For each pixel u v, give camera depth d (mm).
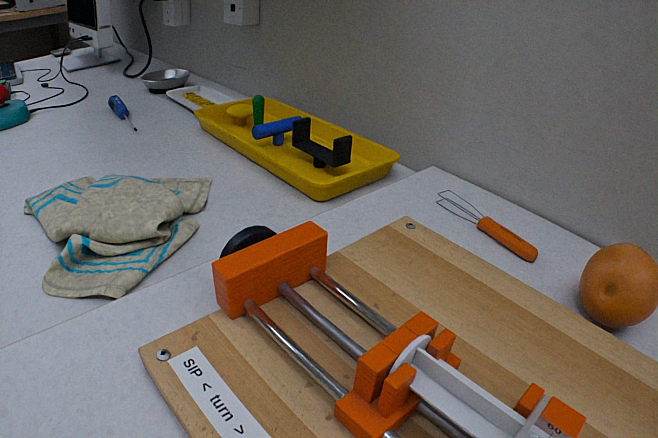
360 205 416
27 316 274
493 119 429
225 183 480
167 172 496
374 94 549
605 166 348
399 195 438
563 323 258
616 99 319
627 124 318
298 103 679
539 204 418
